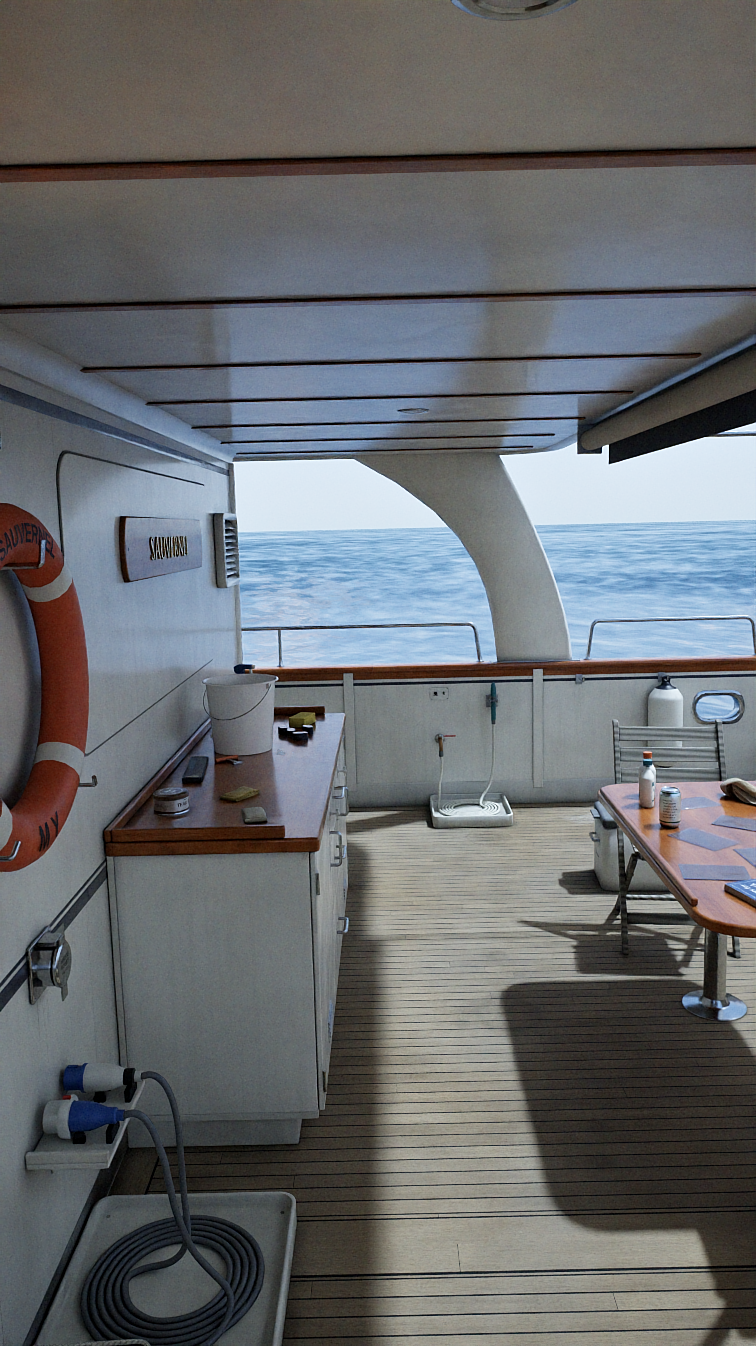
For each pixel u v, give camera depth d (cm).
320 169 104.8
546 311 180.0
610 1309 208.8
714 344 217.7
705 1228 231.9
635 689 580.9
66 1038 220.1
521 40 79.2
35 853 176.0
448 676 579.1
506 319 186.1
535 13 74.2
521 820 556.3
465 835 531.7
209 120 93.1
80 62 81.1
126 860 253.4
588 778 588.8
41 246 132.3
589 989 352.5
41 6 72.4
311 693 580.8
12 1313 186.0
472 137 98.7
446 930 407.1
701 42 80.2
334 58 81.4
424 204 118.8
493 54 81.4
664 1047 312.4
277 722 404.3
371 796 589.5
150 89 86.3
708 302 175.7
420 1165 257.5
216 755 347.1
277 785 304.2
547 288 162.5
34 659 205.7
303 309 173.7
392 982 361.6
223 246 134.3
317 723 400.2
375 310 175.8
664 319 189.6
